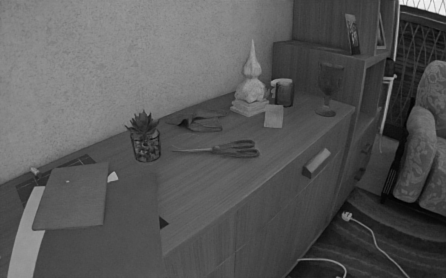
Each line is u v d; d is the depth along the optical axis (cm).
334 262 110.9
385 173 174.2
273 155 65.1
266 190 59.8
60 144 64.4
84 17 58.1
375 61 110.7
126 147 67.9
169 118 84.0
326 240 124.1
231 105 93.8
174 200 50.5
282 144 69.9
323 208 109.4
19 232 38.4
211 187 54.3
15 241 36.3
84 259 35.9
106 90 70.6
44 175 55.0
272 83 98.8
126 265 36.1
